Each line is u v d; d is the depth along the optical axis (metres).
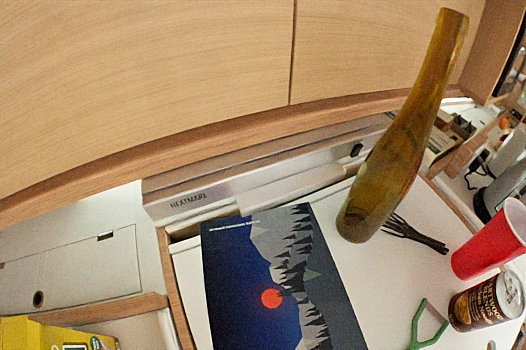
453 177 0.422
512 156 0.348
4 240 0.267
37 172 0.139
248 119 0.227
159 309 0.249
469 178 0.432
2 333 0.063
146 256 0.305
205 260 0.312
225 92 0.187
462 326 0.183
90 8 0.089
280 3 0.146
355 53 0.212
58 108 0.120
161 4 0.113
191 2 0.121
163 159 0.194
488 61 0.284
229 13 0.138
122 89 0.142
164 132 0.187
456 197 0.370
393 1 0.174
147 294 0.232
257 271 0.302
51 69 0.100
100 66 0.121
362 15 0.178
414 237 0.323
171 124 0.185
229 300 0.269
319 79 0.220
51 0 0.069
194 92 0.174
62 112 0.124
